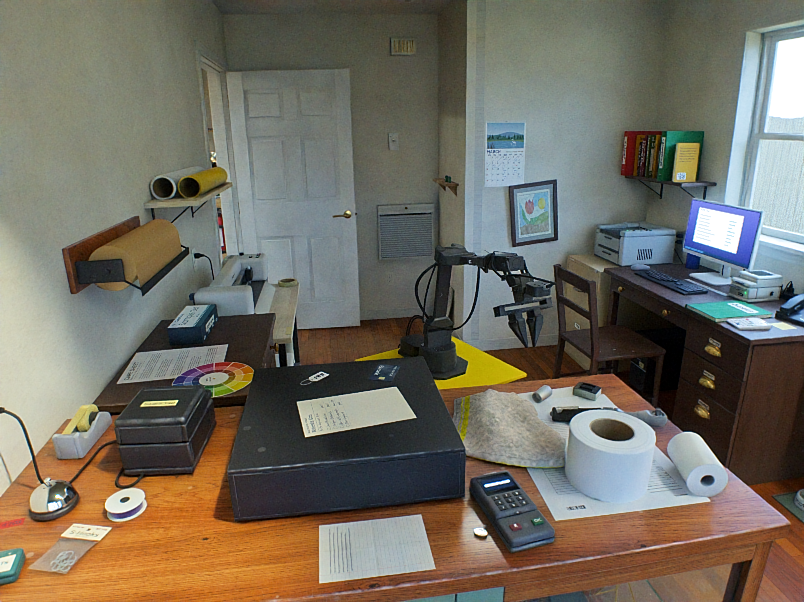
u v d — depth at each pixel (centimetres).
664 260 336.5
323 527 89.1
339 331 435.3
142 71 196.2
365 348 399.9
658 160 326.3
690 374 248.8
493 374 176.4
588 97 347.5
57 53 130.1
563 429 117.0
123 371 155.4
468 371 179.1
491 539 85.7
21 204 111.7
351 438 95.8
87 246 139.8
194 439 104.7
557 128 350.8
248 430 98.9
